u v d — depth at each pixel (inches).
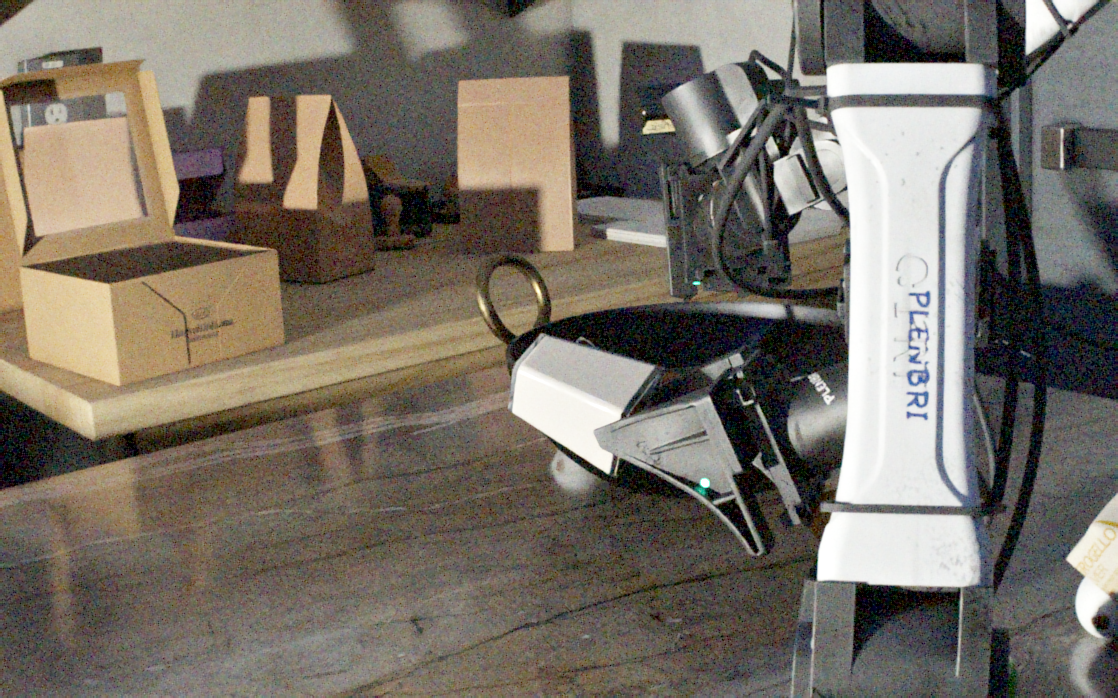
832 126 22.66
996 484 22.27
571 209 78.04
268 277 59.04
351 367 59.64
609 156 102.18
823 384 32.77
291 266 73.57
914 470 20.73
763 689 30.97
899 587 33.18
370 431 51.44
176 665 33.24
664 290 70.51
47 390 55.67
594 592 36.69
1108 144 75.24
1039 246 81.52
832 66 21.59
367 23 91.55
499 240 78.78
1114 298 78.25
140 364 55.14
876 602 21.25
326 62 90.10
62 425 58.80
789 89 22.48
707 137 38.51
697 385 36.04
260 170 73.80
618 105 100.47
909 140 21.09
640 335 49.52
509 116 78.38
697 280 42.69
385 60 92.89
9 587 38.09
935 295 20.84
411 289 70.27
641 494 43.73
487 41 97.85
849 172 21.49
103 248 62.03
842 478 21.21
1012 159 22.80
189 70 84.12
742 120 38.35
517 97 78.56
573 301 66.86
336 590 37.48
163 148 63.66
